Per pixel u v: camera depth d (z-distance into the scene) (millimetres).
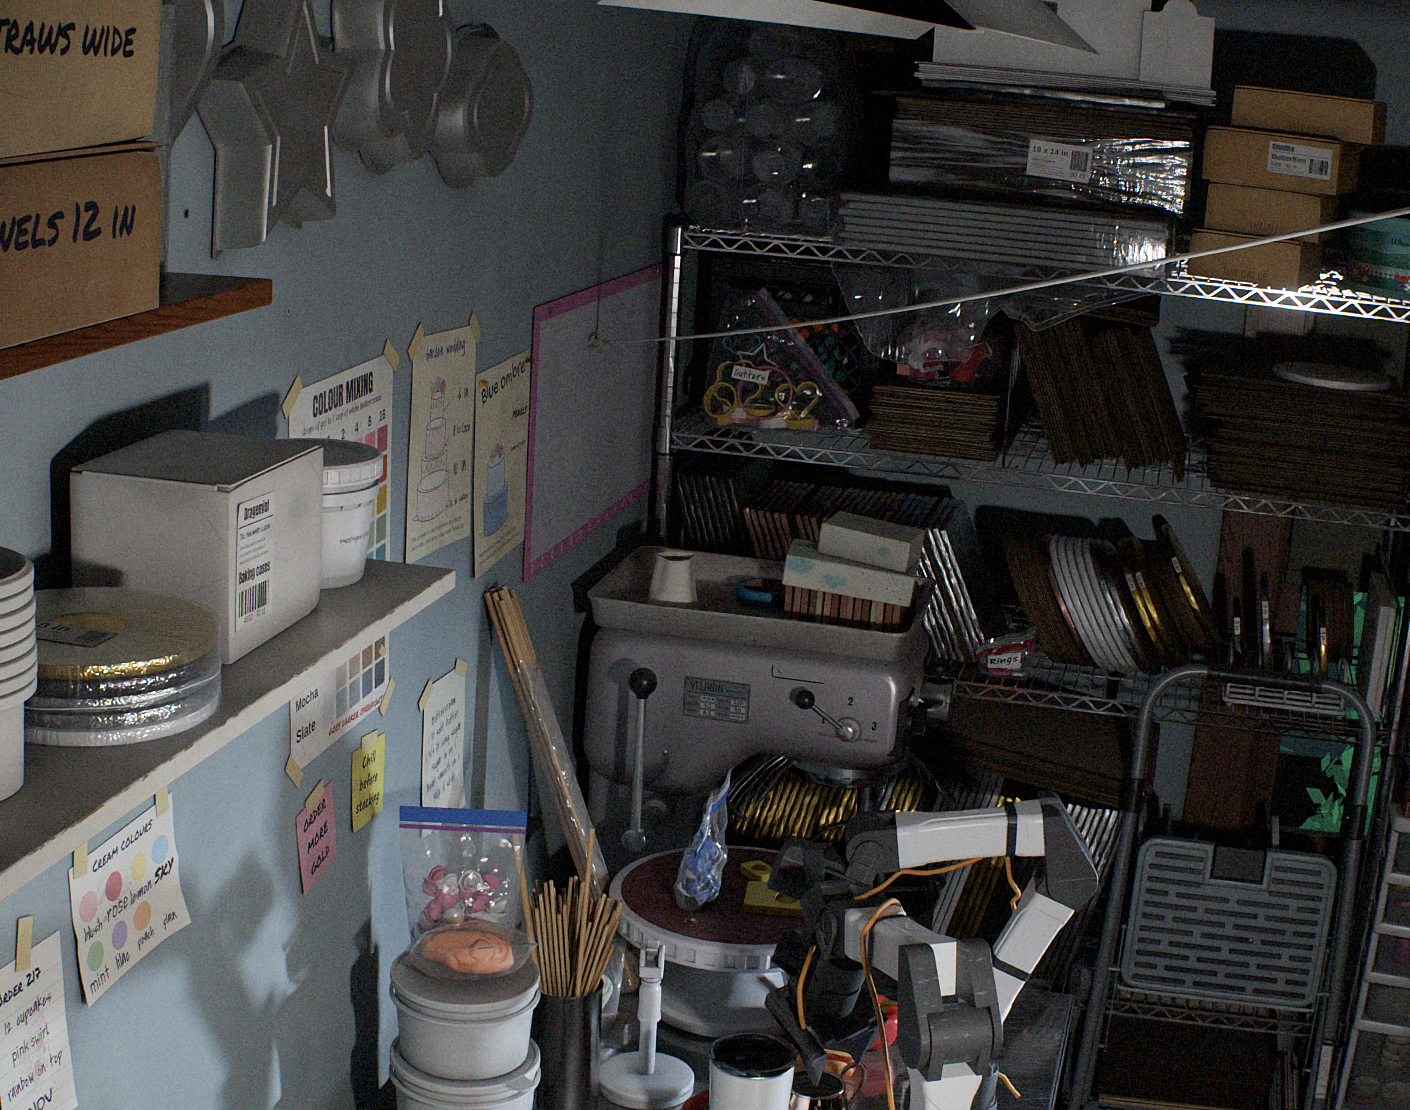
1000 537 3913
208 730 1468
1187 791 3921
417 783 2589
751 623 2993
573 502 3104
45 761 1380
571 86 2851
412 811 2348
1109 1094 3559
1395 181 3545
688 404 3755
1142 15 3174
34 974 1677
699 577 3335
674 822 3185
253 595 1647
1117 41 3191
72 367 1644
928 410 3350
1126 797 3335
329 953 2352
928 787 3560
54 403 1623
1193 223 3679
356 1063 2472
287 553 1709
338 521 1831
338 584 1856
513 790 2991
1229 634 3827
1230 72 3594
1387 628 3265
